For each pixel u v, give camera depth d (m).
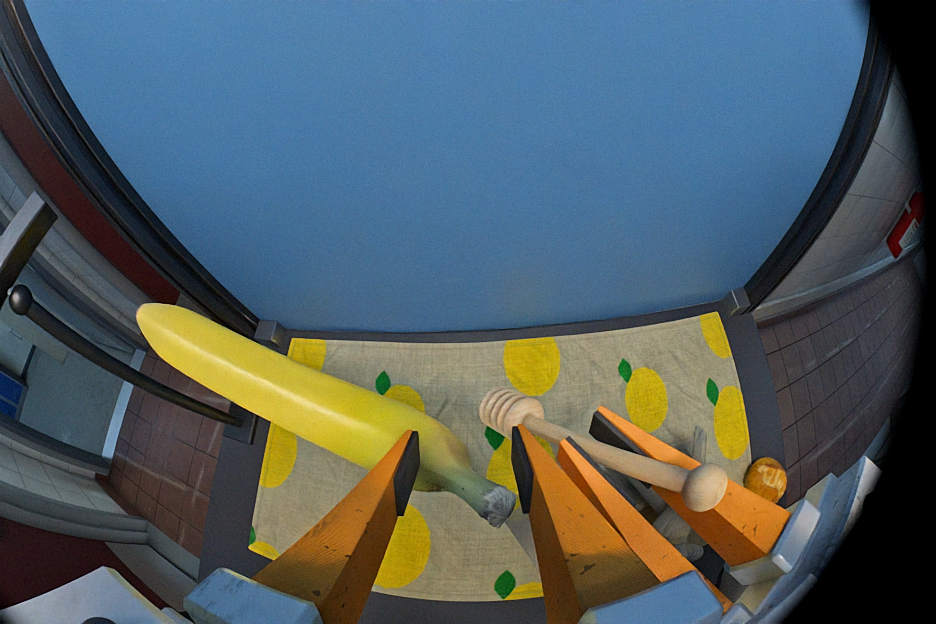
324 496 0.319
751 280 0.263
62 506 0.420
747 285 0.273
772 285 0.214
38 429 1.196
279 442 0.381
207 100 0.190
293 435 0.385
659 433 0.253
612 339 0.361
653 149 0.175
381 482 0.064
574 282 0.319
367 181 0.243
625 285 0.314
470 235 0.279
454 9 0.136
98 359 0.199
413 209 0.262
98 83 0.165
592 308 0.362
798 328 0.560
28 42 0.096
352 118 0.200
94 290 1.207
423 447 0.102
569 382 0.345
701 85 0.123
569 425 0.310
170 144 0.223
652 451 0.053
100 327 1.335
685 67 0.119
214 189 0.264
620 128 0.171
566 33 0.133
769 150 0.127
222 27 0.147
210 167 0.243
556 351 0.378
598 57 0.138
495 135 0.197
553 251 0.283
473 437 0.337
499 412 0.111
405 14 0.142
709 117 0.137
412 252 0.308
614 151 0.186
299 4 0.138
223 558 0.256
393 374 0.420
